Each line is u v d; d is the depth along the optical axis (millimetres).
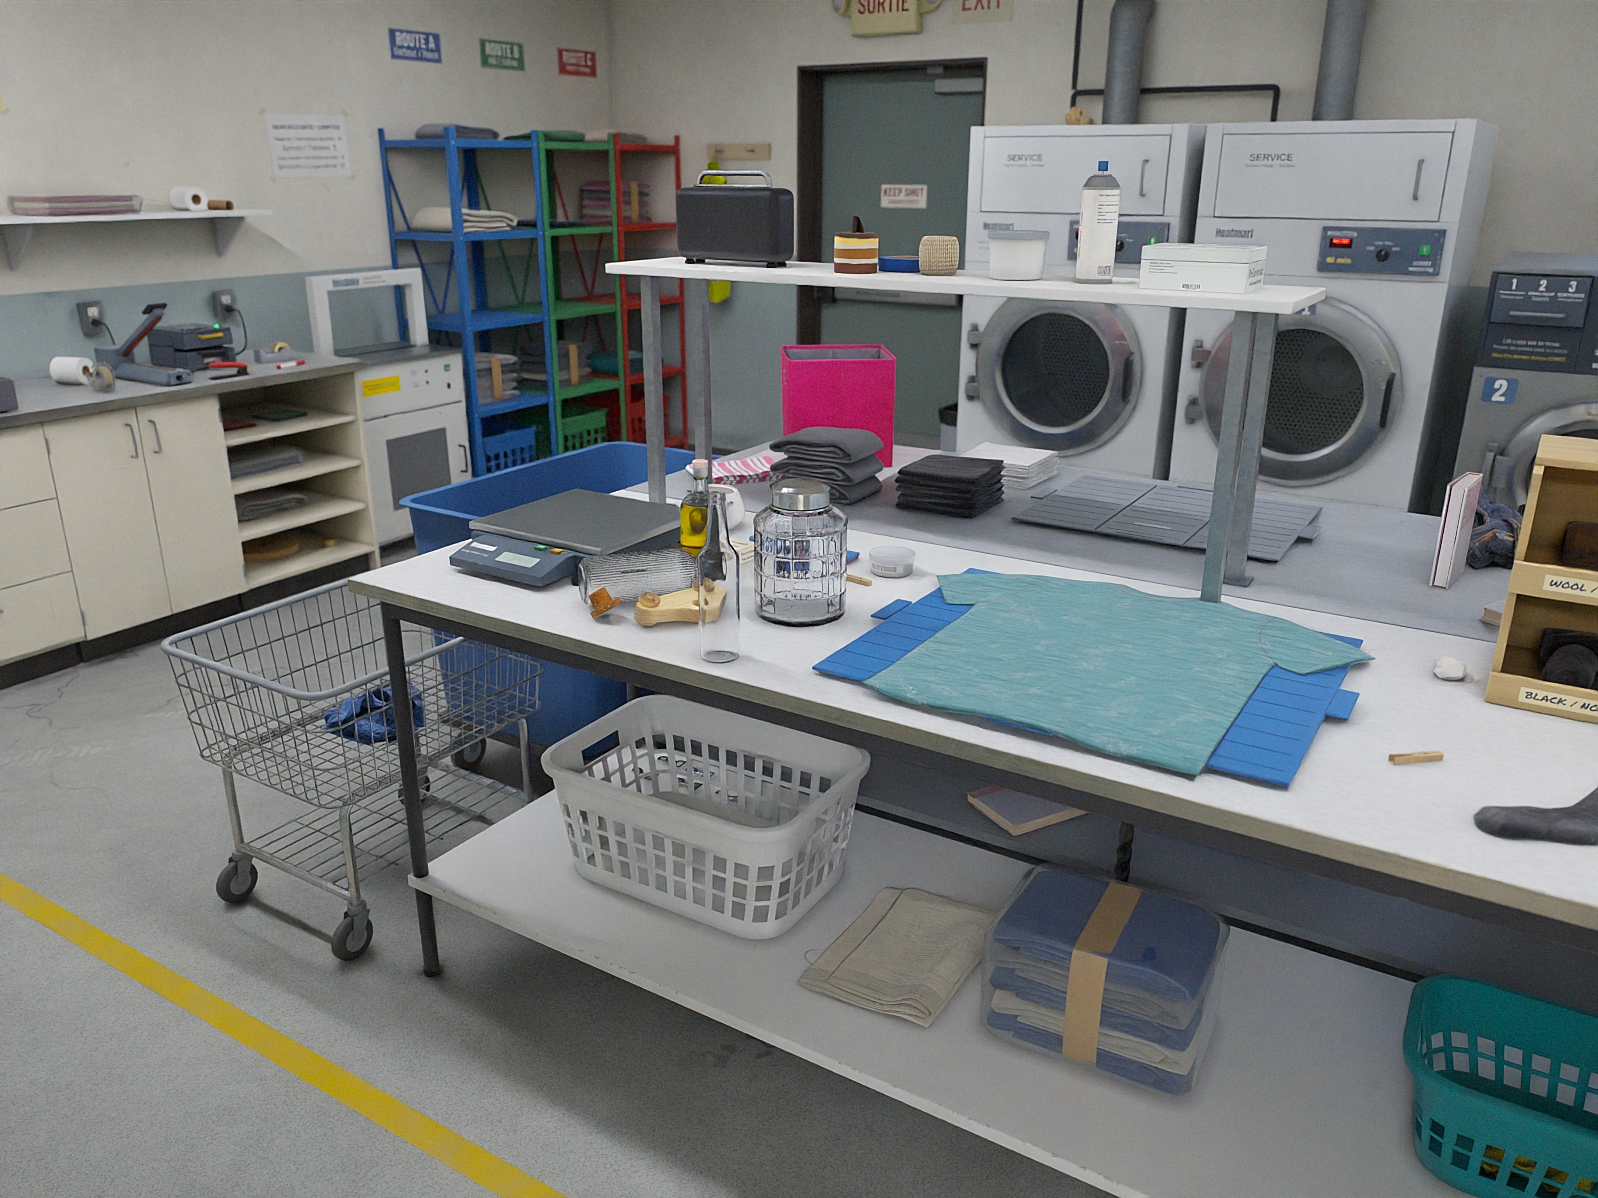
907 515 2710
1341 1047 2028
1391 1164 1789
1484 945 2295
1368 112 4819
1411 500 4109
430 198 5801
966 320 4700
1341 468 4083
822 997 2146
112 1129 2173
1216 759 1563
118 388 4232
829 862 2553
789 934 2322
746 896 2248
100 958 2642
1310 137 3889
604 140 6301
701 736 2685
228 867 2810
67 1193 2037
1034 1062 1992
